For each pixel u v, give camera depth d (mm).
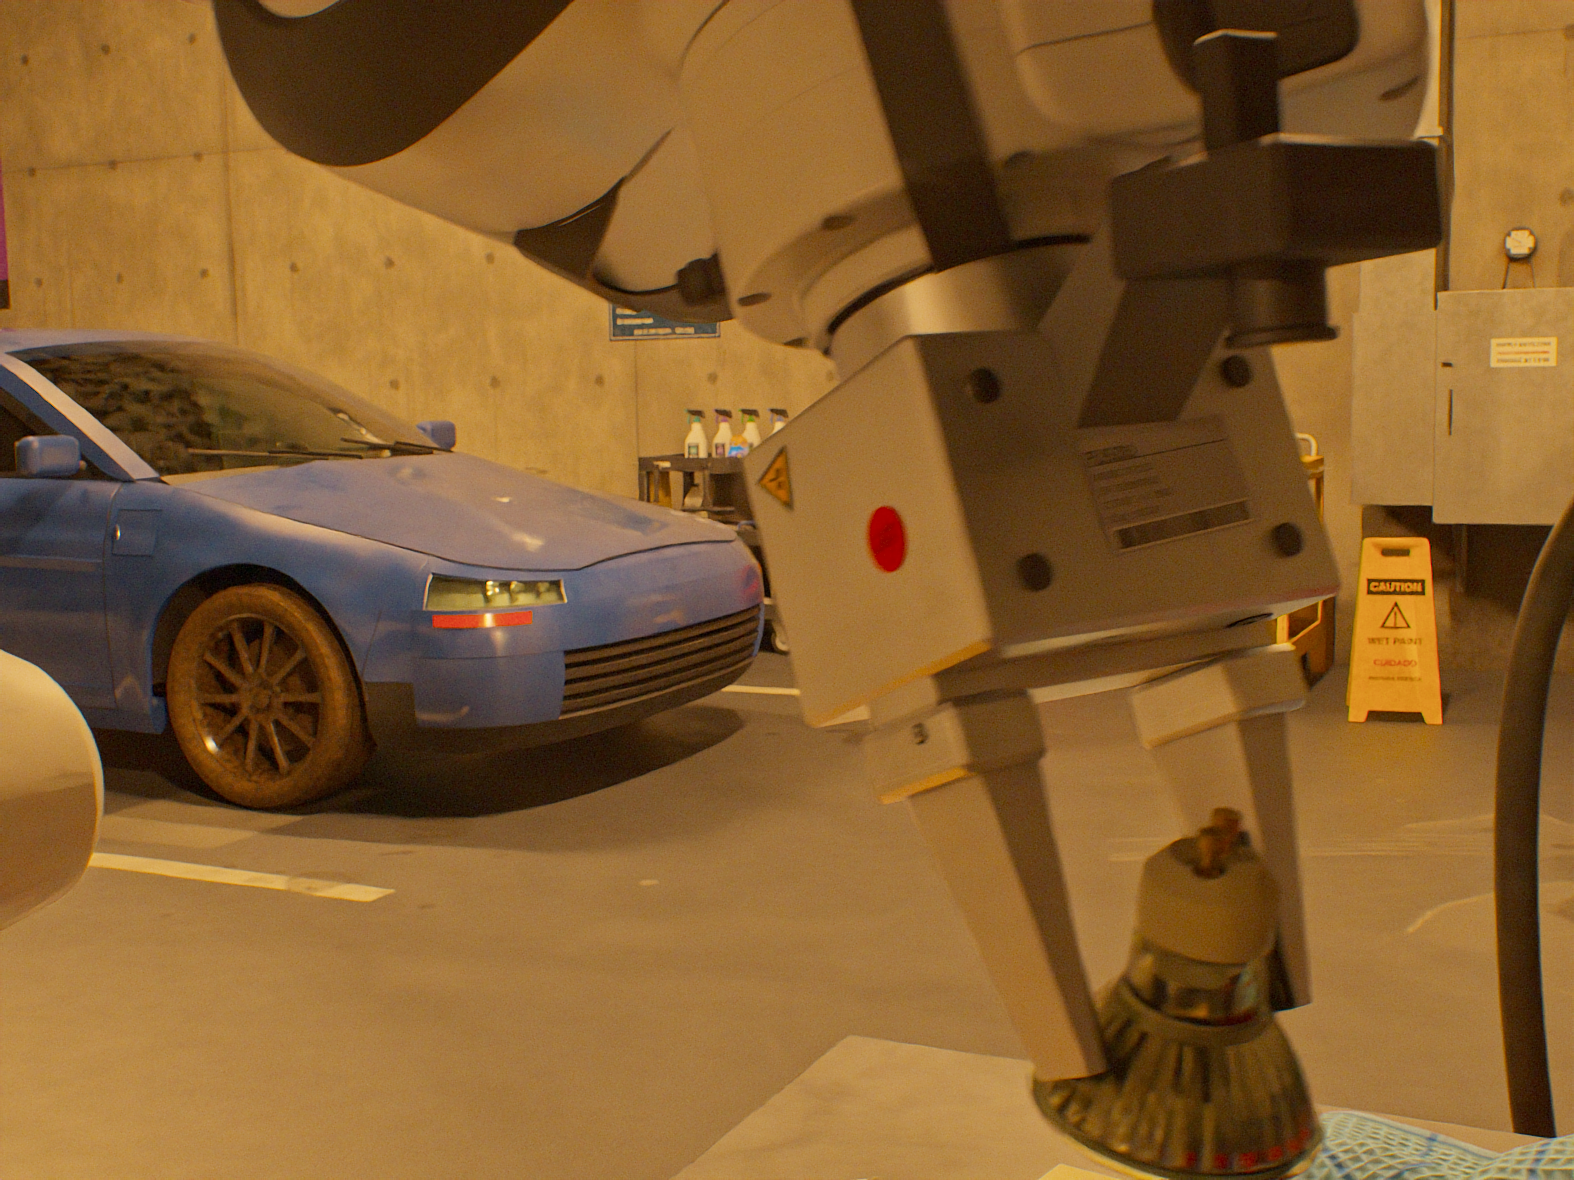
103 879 4445
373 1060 3205
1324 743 5830
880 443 298
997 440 293
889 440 296
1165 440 311
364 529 5081
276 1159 2797
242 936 3956
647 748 5946
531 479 6033
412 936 3933
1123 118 298
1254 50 269
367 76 348
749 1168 665
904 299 314
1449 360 6698
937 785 300
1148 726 343
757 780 5432
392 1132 2892
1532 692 773
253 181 9538
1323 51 295
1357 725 6121
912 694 301
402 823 4964
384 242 9223
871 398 299
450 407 9160
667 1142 2834
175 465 7132
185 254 9788
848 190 303
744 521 8043
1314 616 6975
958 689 298
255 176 9529
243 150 9544
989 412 294
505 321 8965
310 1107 2999
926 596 292
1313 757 5618
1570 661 7050
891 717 306
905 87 300
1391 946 3743
